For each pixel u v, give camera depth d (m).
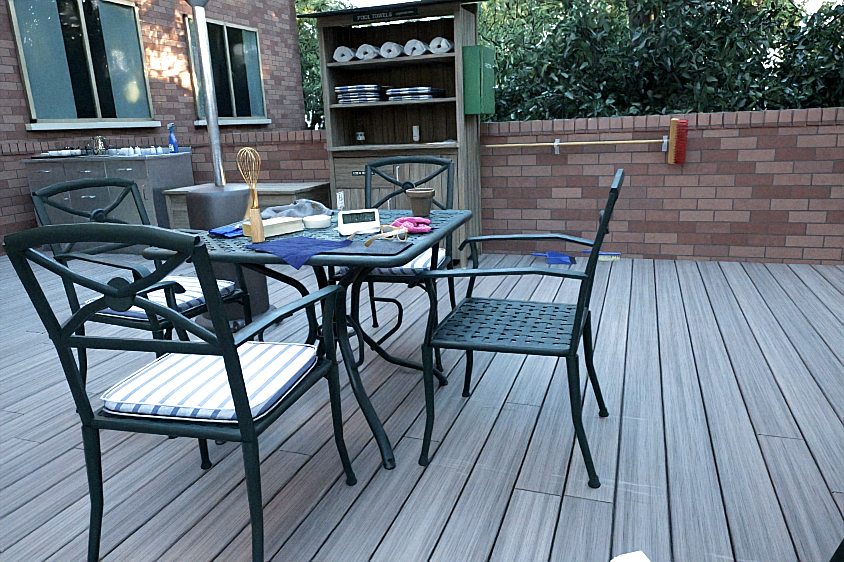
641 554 1.265
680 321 3.160
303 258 1.696
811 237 4.132
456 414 2.270
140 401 1.425
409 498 1.775
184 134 8.806
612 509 1.688
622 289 3.782
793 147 4.033
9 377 2.821
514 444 2.042
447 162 2.972
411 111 4.839
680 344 2.849
